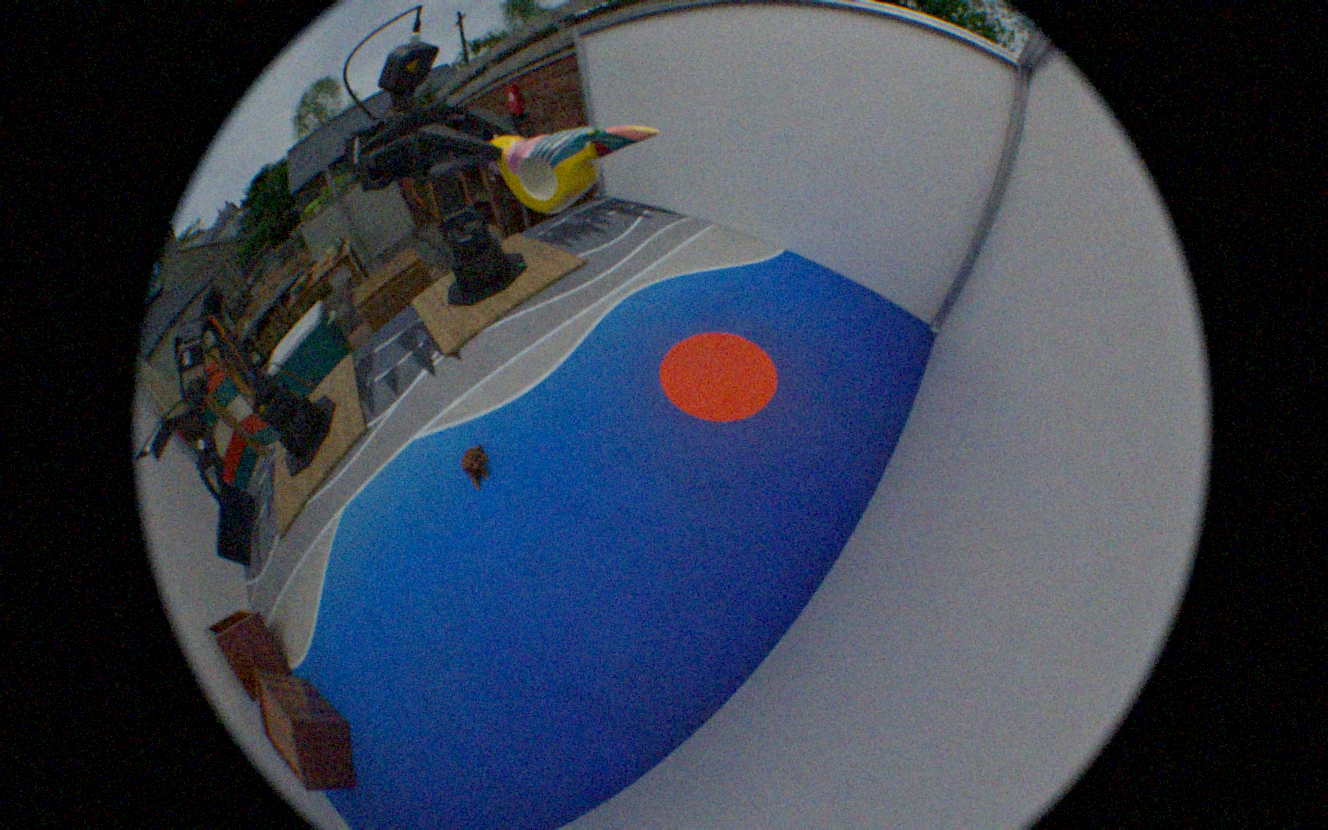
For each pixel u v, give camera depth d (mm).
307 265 1597
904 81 239
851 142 404
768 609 310
